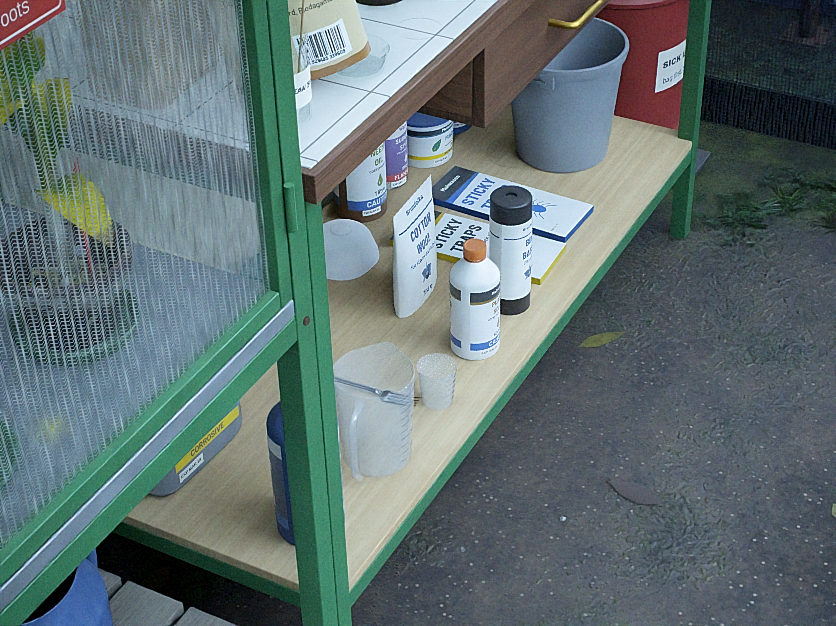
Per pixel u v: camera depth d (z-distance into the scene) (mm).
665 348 2726
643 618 2239
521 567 2323
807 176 3155
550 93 2678
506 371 2350
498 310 2342
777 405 2599
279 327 1538
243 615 2261
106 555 2363
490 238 2399
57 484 1293
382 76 1760
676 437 2542
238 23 1356
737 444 2525
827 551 2334
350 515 2115
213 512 2126
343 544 1963
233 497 2148
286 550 2066
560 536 2372
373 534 2085
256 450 2224
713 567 2314
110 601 1997
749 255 2943
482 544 2362
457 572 2317
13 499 1246
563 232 2616
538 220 2646
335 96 1727
